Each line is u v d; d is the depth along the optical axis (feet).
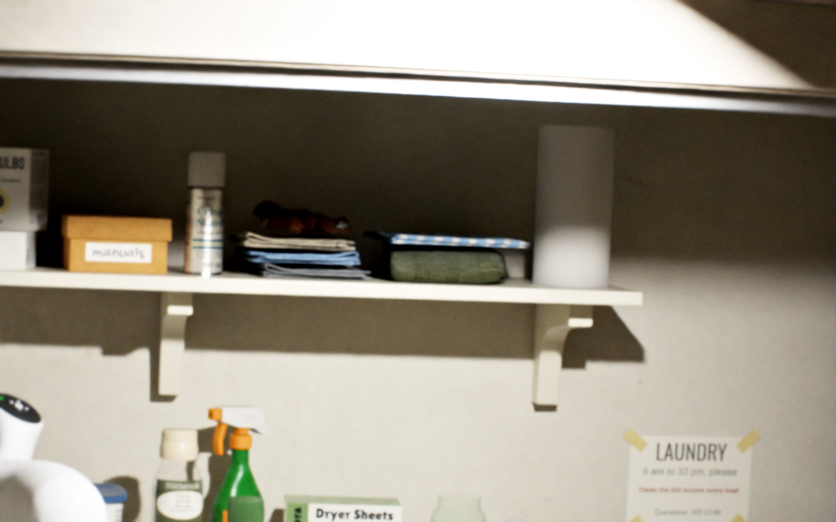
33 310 10.232
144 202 10.291
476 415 10.615
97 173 10.246
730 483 10.846
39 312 10.237
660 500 10.790
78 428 10.298
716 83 7.340
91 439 10.311
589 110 10.623
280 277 9.678
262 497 10.163
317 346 10.467
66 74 7.183
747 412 10.845
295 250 10.064
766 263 10.818
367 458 10.537
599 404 10.714
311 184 10.418
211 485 10.419
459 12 7.172
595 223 9.914
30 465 7.614
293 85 7.312
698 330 10.778
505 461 10.652
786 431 10.886
